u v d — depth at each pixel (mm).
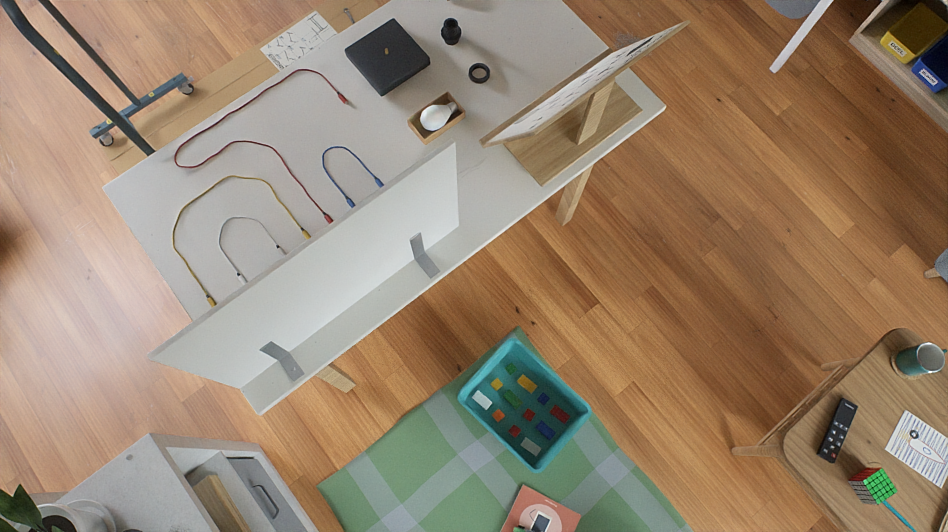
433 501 2078
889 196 2423
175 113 2457
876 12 2422
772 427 2169
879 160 2466
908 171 2455
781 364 2231
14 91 2477
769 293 2304
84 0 2602
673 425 2165
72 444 2106
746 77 2558
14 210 2336
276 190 1560
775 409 2187
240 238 1523
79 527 1203
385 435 2134
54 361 2183
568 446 2136
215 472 1723
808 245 2359
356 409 2159
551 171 1576
